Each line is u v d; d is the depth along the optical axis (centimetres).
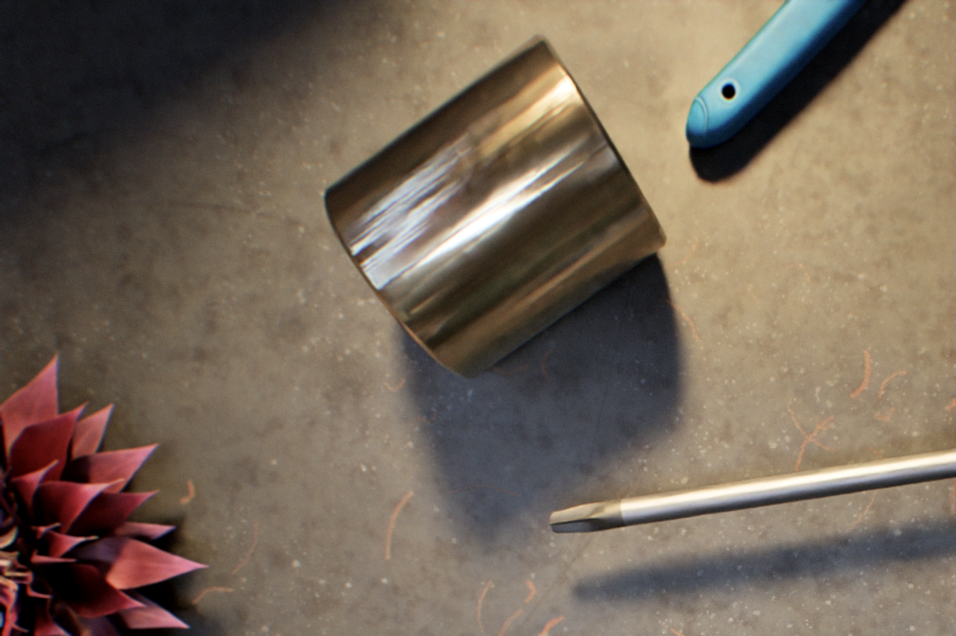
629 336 19.4
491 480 20.0
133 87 19.0
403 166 15.2
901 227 18.9
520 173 15.0
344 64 18.8
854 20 18.3
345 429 20.0
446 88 18.8
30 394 18.7
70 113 19.2
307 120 19.0
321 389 19.8
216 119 19.1
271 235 19.4
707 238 19.1
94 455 18.8
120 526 19.4
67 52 19.0
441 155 15.1
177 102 19.0
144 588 20.7
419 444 19.9
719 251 19.1
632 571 20.2
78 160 19.3
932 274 19.0
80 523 18.9
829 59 18.5
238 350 19.8
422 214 15.1
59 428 18.2
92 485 17.9
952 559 19.9
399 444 20.0
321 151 19.1
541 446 19.9
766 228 19.0
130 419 20.1
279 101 19.0
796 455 19.7
